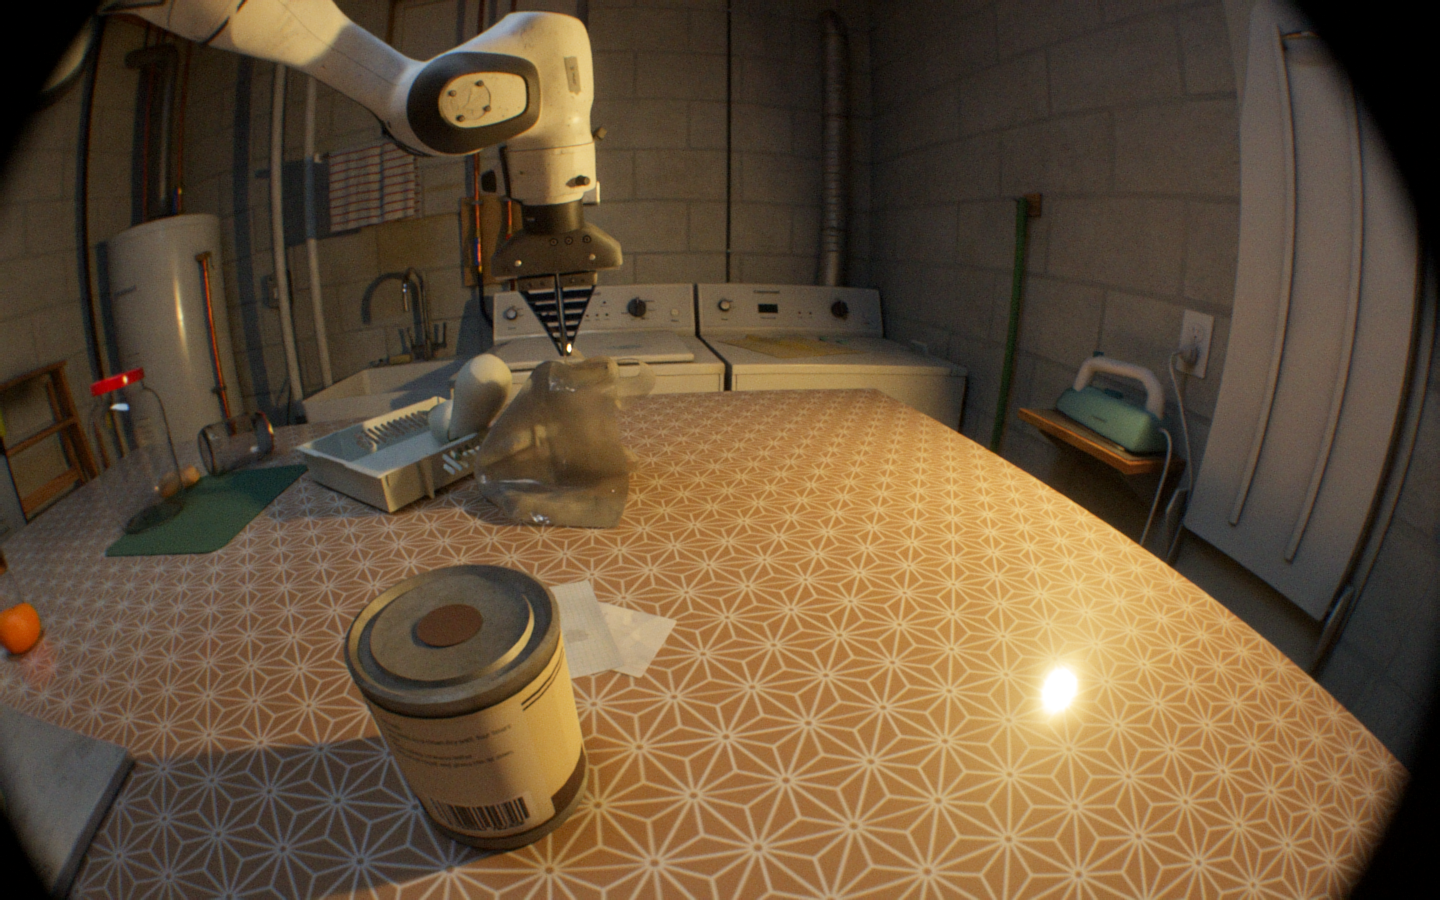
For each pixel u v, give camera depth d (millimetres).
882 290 1893
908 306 1720
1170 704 288
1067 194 913
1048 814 234
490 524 575
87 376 1076
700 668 375
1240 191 487
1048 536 543
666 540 548
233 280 1579
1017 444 1234
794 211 1867
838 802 265
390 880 200
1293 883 118
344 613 410
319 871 193
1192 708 278
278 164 1263
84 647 285
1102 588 440
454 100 314
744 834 249
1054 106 860
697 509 614
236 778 230
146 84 962
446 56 297
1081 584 450
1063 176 907
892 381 1359
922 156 1461
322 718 296
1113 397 773
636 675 366
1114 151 742
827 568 498
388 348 1840
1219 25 371
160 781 203
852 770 286
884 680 357
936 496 647
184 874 154
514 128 360
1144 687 311
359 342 1805
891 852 231
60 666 250
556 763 237
